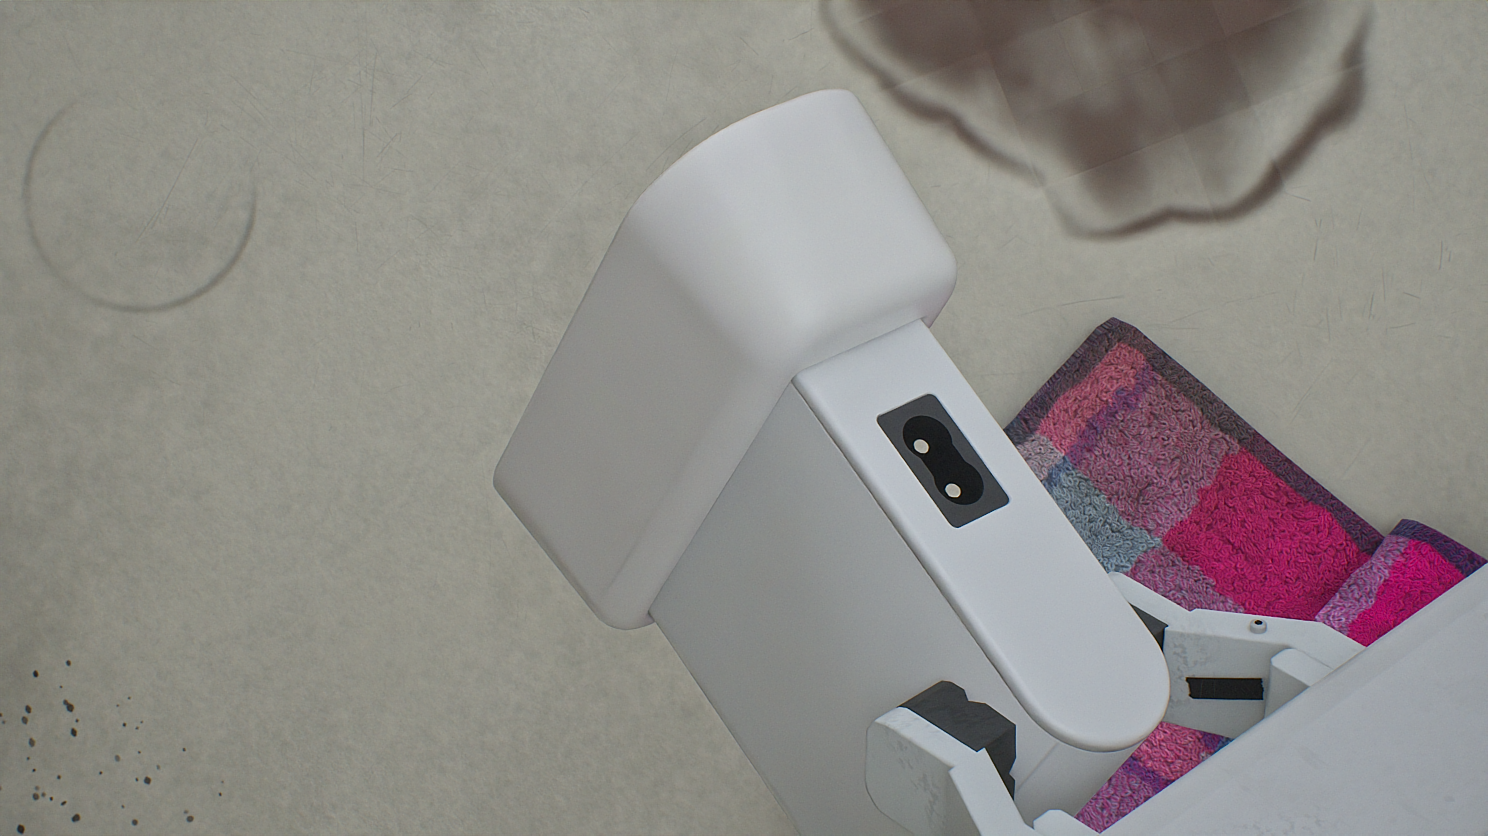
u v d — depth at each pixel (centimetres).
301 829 75.1
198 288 75.5
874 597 52.8
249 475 75.4
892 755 51.2
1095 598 51.8
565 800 75.1
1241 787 48.3
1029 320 75.3
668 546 56.1
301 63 75.7
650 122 75.5
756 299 51.5
